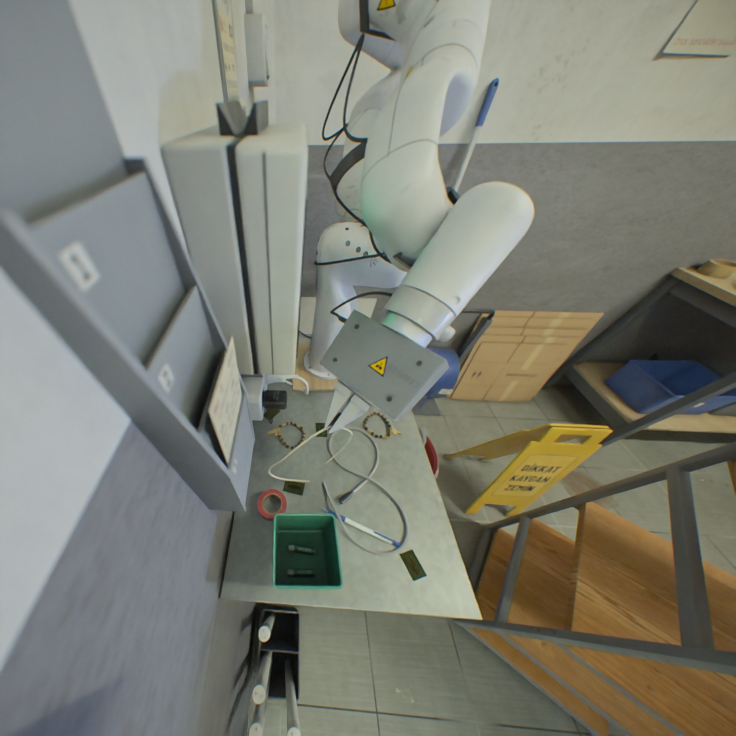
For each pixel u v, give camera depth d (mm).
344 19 328
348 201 418
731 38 697
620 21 690
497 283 1264
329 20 716
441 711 859
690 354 1525
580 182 951
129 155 139
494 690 888
